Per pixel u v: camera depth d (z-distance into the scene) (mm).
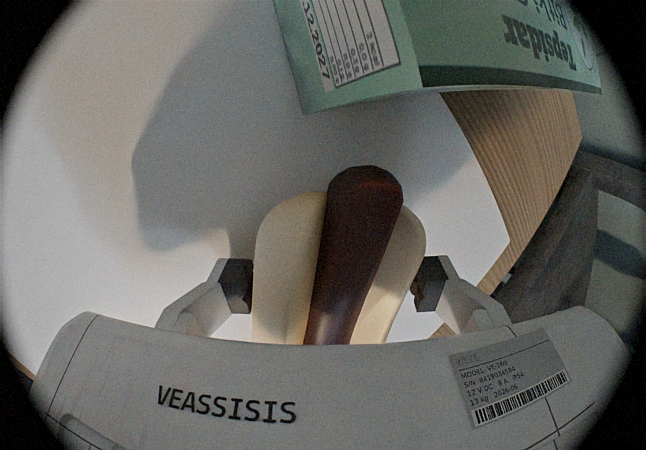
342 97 60
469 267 167
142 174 91
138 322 113
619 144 139
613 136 142
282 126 102
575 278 255
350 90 55
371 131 113
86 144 77
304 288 82
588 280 310
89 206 86
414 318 168
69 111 68
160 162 92
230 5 75
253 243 117
